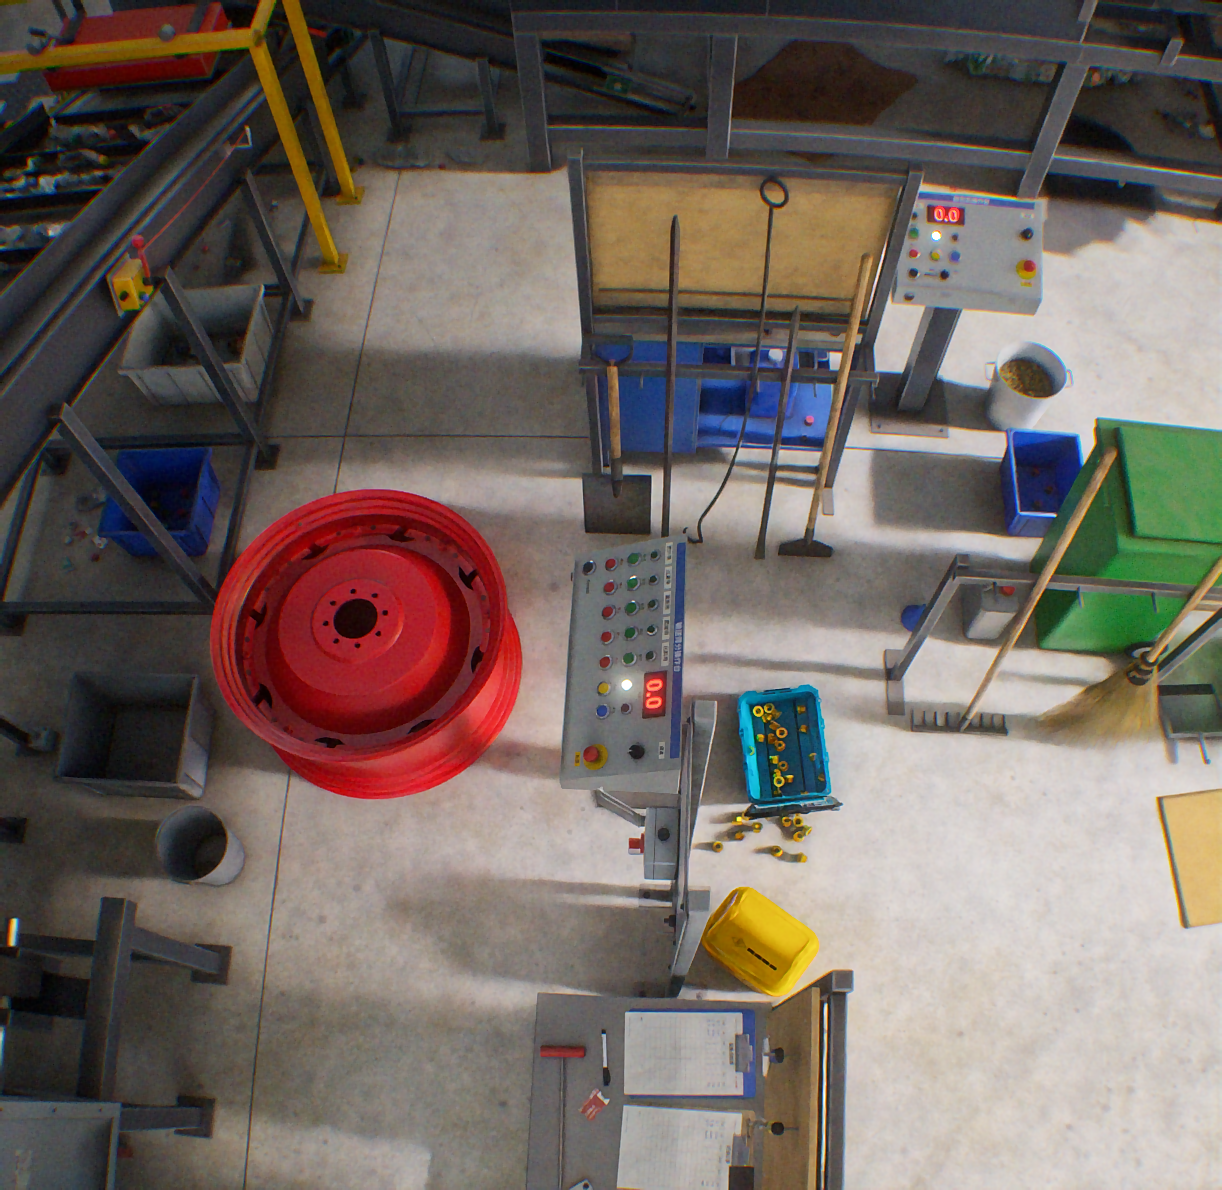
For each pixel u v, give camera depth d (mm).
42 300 2636
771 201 2763
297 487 4156
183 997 3553
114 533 3847
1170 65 3768
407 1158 3383
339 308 4436
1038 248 3242
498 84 4682
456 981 3559
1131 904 3582
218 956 3564
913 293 3305
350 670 3447
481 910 3631
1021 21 3674
